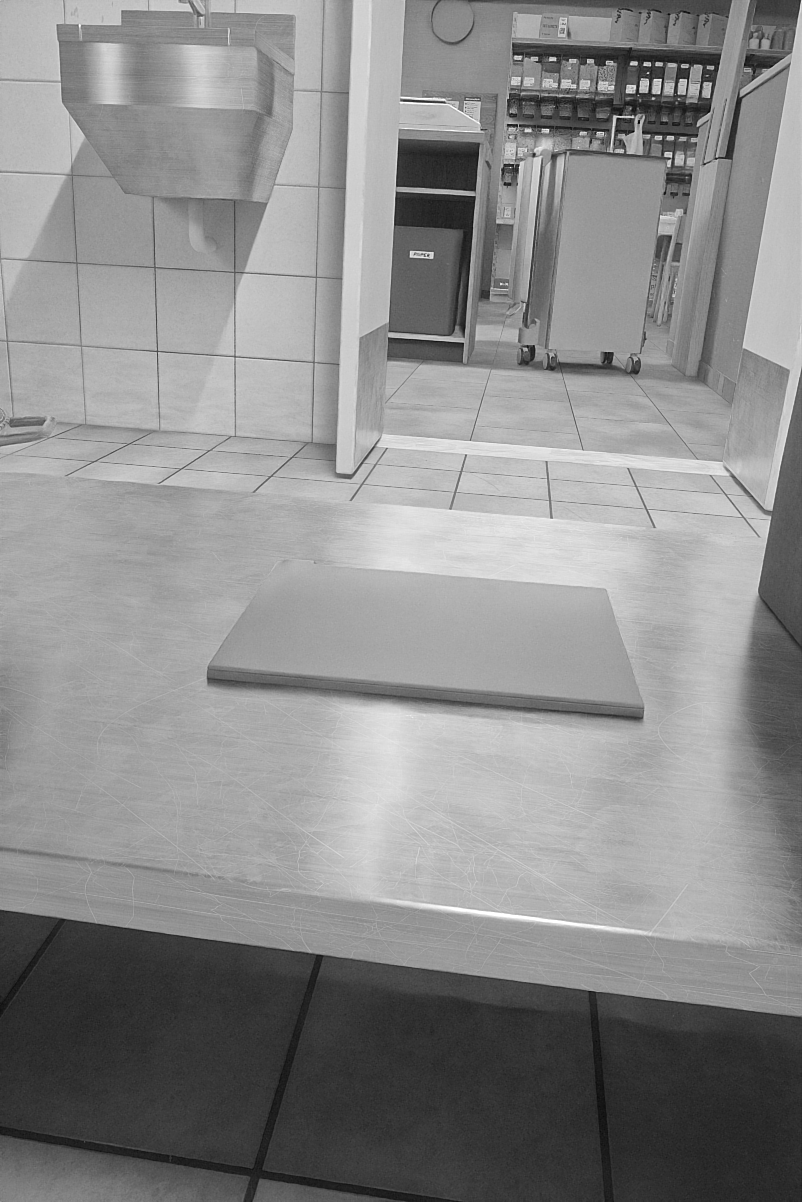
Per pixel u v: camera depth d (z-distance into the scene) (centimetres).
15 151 225.0
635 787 50.3
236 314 232.1
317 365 234.0
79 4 212.1
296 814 46.2
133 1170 53.2
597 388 366.3
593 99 790.1
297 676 58.9
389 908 40.6
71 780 47.8
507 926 40.1
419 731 54.7
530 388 355.4
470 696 58.3
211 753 51.1
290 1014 64.8
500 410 304.5
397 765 51.0
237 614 69.6
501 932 40.3
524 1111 58.5
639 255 397.9
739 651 68.4
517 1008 66.5
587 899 41.4
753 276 336.0
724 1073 62.0
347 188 186.2
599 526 97.2
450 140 381.8
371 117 185.8
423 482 208.7
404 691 58.6
